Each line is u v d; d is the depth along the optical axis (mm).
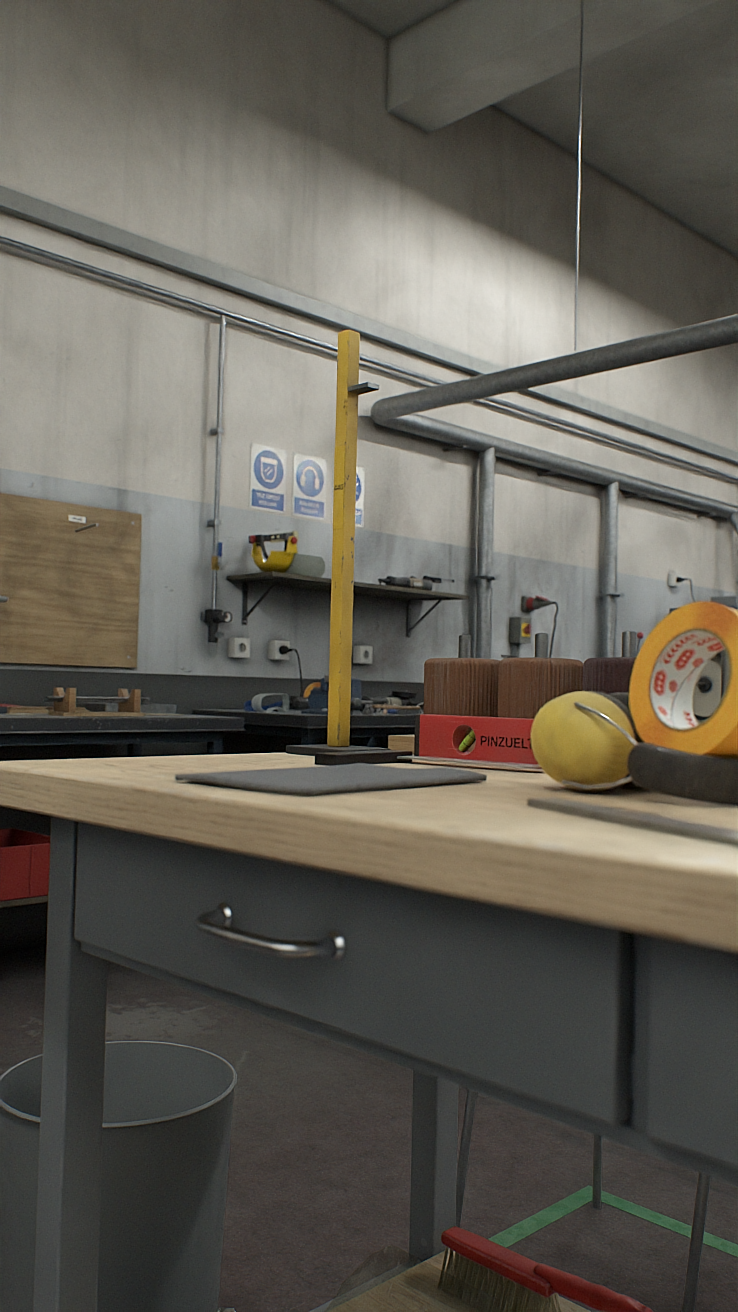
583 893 565
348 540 1310
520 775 1060
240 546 4646
